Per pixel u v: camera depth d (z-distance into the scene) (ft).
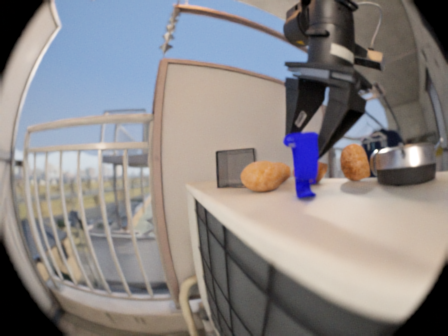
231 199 0.603
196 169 1.888
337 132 0.489
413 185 0.246
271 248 0.234
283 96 2.602
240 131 2.174
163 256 1.634
